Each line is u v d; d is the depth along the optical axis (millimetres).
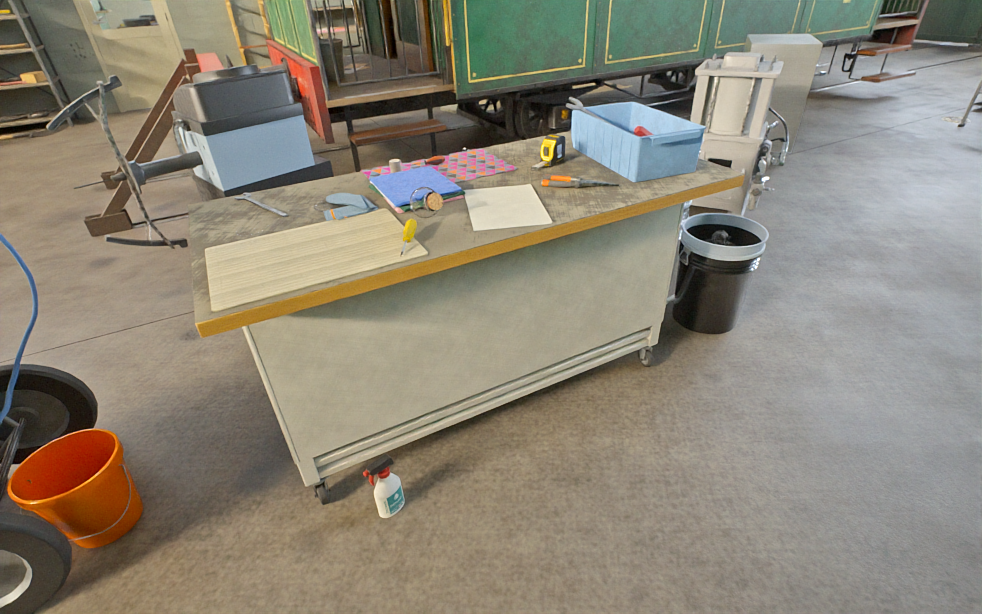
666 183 1554
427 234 1321
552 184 1538
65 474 1546
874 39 6006
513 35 3573
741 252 2006
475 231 1325
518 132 4497
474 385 1666
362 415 1504
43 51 6051
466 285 1450
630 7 3891
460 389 1644
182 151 2694
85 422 1790
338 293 1139
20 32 5886
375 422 1541
